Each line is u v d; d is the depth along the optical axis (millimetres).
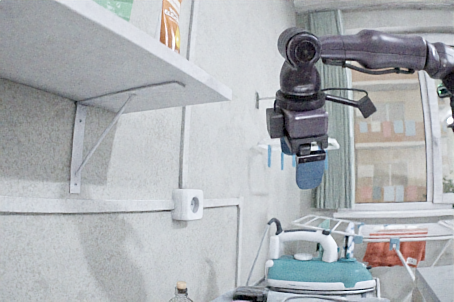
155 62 323
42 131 412
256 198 1225
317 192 1828
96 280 488
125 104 428
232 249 1011
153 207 638
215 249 904
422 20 1680
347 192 1743
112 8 294
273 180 1432
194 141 821
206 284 845
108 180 541
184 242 758
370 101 398
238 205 1042
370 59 375
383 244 1262
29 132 390
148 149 651
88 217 490
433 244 1507
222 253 944
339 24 1887
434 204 1621
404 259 1195
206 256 853
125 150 586
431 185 1648
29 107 389
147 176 644
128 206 569
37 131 403
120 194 568
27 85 377
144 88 404
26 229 372
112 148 554
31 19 207
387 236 1211
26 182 381
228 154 1006
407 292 1526
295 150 406
